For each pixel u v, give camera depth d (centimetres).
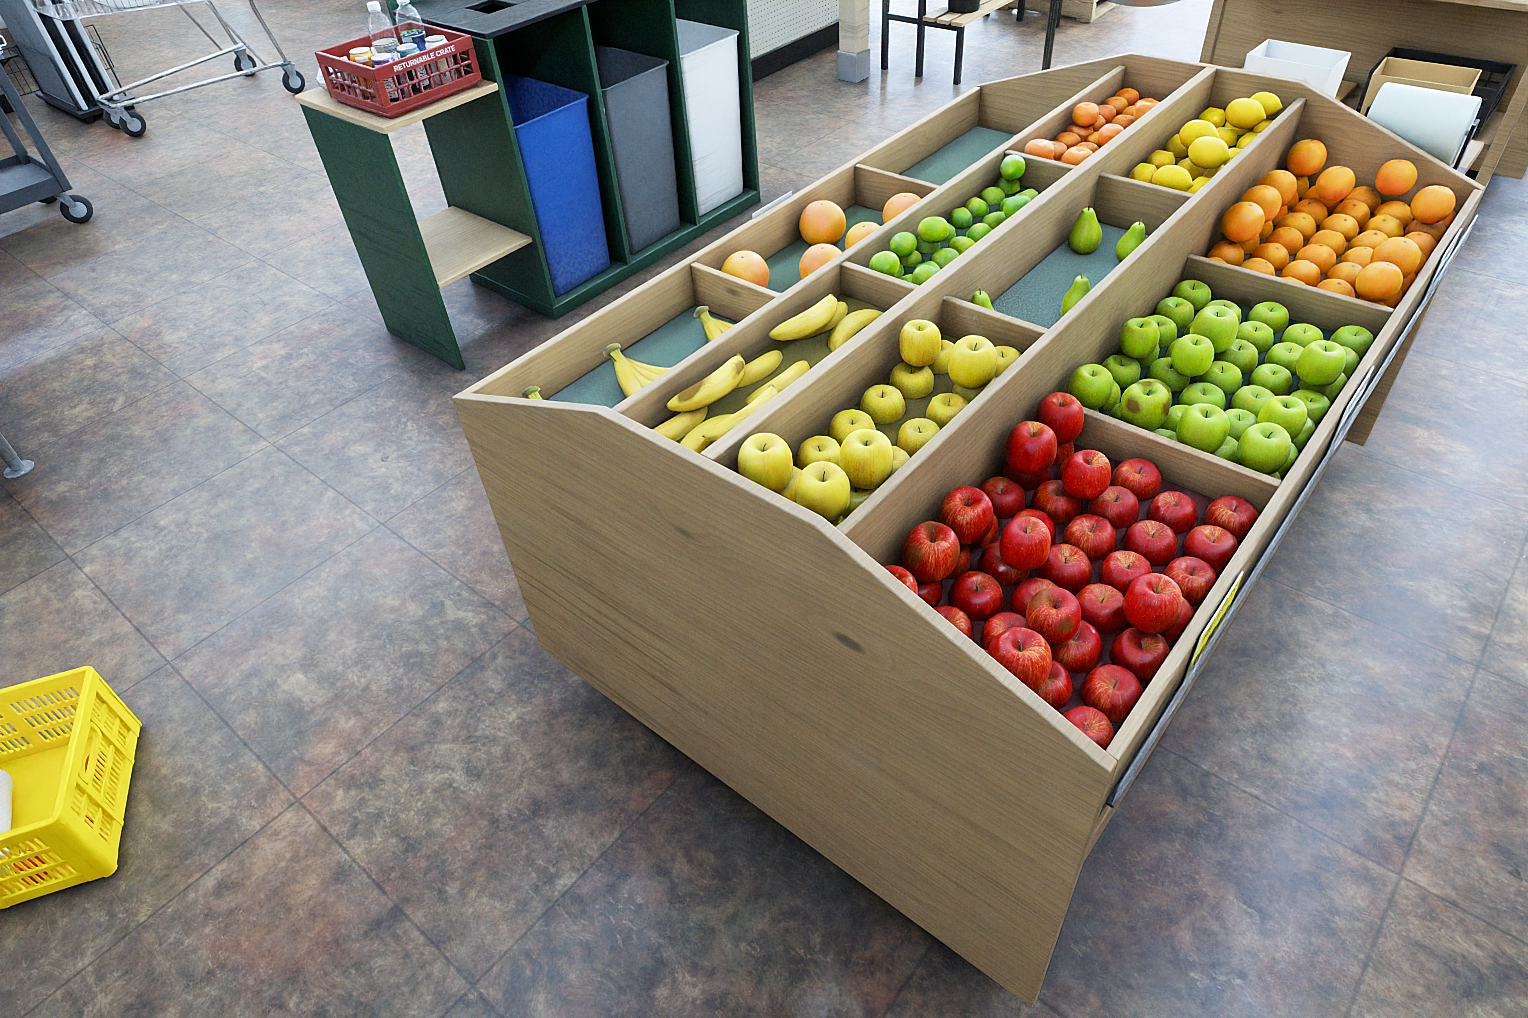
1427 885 176.2
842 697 138.0
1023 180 205.4
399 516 268.4
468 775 205.3
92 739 216.3
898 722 131.6
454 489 275.7
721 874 185.7
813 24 519.8
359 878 189.5
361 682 225.7
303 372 325.8
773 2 489.5
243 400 315.5
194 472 288.6
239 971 177.3
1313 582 231.2
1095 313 161.8
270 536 265.4
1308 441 147.5
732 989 169.9
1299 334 175.0
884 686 128.7
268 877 190.7
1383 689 207.8
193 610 246.2
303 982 175.2
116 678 231.0
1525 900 173.2
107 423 310.3
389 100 264.3
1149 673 123.9
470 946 178.2
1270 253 196.0
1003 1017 163.9
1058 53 513.5
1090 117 217.4
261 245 399.2
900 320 153.7
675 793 199.3
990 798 127.2
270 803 203.1
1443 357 294.5
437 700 220.5
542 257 325.1
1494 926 170.2
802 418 142.5
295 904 186.3
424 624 238.0
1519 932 169.2
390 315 332.9
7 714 205.1
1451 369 289.9
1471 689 206.5
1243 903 175.8
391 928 181.6
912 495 132.7
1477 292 320.0
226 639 238.2
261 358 334.0
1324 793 190.8
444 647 232.1
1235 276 187.4
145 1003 174.0
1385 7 353.1
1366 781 192.2
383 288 324.0
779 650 142.4
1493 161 329.4
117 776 204.6
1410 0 347.3
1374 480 256.2
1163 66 230.6
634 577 161.6
